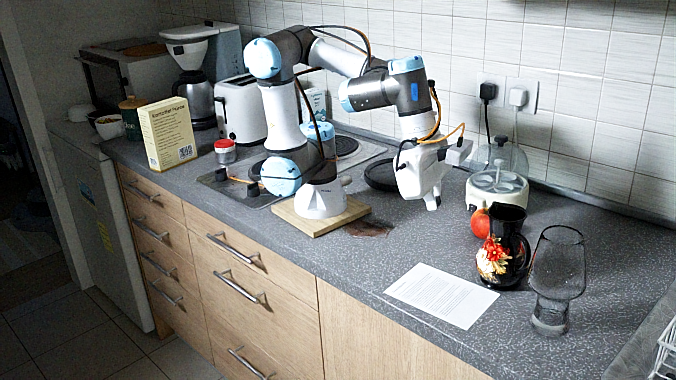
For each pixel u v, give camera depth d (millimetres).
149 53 2060
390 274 1098
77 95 2392
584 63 1221
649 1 1088
